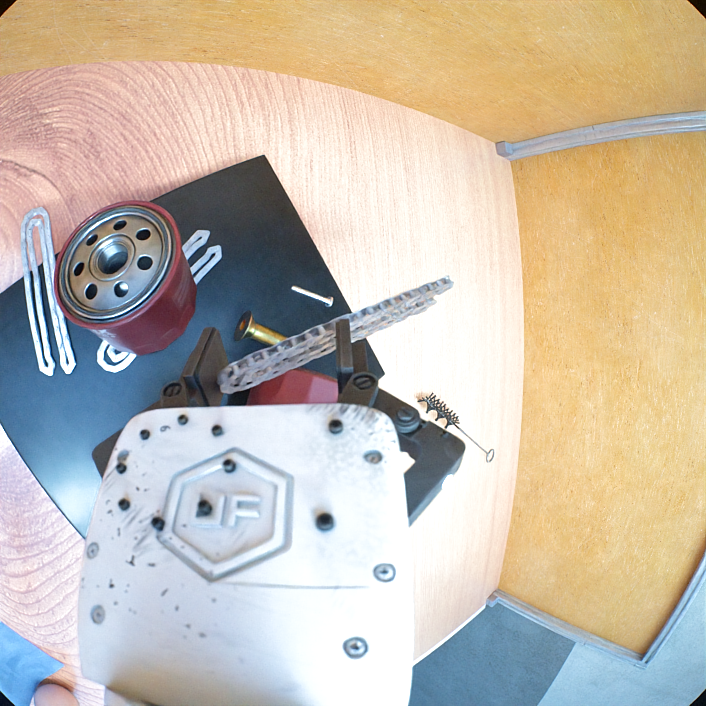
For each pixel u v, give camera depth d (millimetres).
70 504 244
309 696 52
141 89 290
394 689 55
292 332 367
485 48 326
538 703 802
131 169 307
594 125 496
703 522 427
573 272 647
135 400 285
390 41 326
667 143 405
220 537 82
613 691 558
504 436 771
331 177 451
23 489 262
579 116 476
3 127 202
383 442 107
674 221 443
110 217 211
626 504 589
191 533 82
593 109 437
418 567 651
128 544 77
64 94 237
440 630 761
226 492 93
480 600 861
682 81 257
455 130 587
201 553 78
